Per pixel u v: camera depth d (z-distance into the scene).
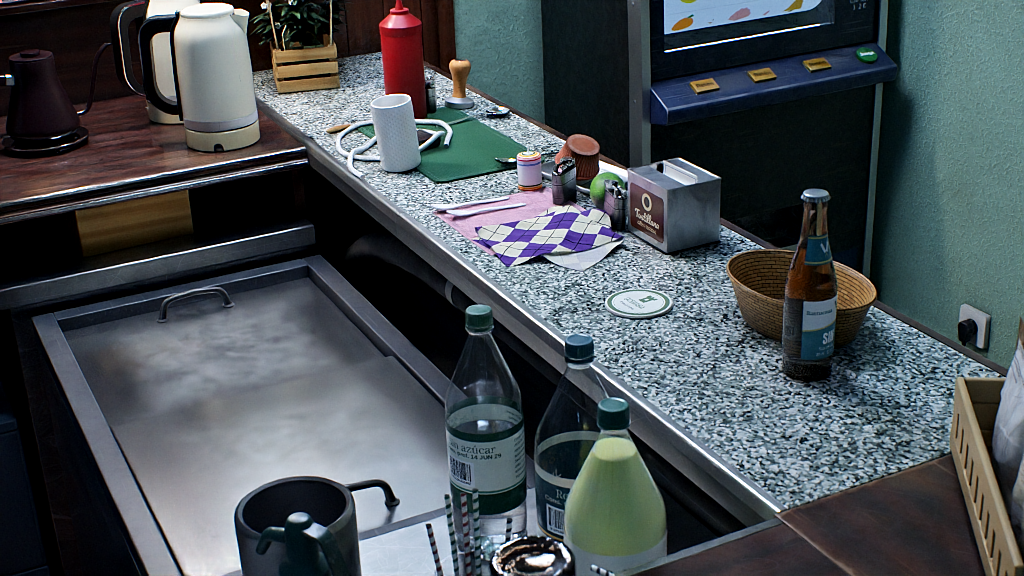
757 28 3.264
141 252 2.543
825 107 3.216
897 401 1.594
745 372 1.675
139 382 2.237
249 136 2.585
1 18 2.777
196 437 2.031
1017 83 2.967
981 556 1.296
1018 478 1.243
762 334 1.767
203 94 2.521
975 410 1.461
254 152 2.556
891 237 3.447
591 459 1.364
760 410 1.588
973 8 3.034
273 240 2.609
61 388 2.201
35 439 2.564
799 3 3.139
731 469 1.474
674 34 3.244
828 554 1.327
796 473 1.462
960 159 3.171
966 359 1.682
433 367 2.193
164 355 2.324
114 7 2.869
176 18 2.518
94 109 2.863
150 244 2.578
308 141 2.587
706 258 2.001
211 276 2.587
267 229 2.624
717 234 2.047
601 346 1.755
